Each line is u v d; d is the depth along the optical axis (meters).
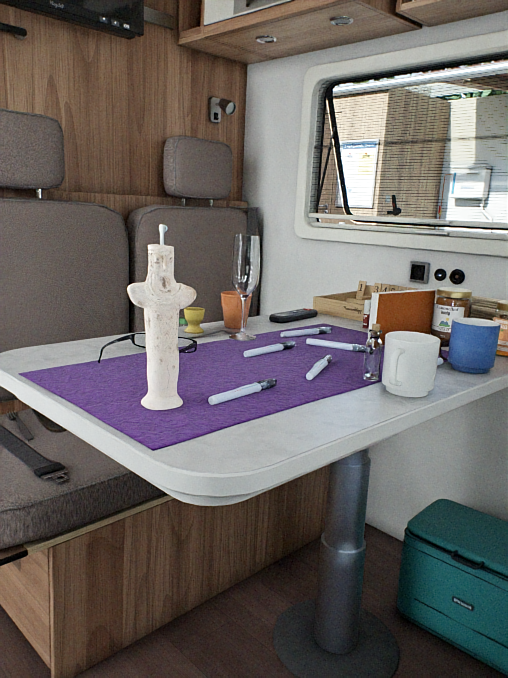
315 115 1.899
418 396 0.893
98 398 0.819
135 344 1.118
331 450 0.712
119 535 1.286
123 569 1.313
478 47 1.476
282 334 1.247
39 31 1.573
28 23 1.550
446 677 1.324
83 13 1.529
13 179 1.475
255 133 2.090
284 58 1.953
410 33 1.623
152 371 0.780
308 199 1.954
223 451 0.667
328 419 0.784
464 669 1.350
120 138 1.792
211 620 1.460
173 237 1.838
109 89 1.738
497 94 1.488
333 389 0.909
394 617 1.504
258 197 2.118
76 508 1.183
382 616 1.505
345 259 1.871
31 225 1.520
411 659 1.370
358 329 1.386
